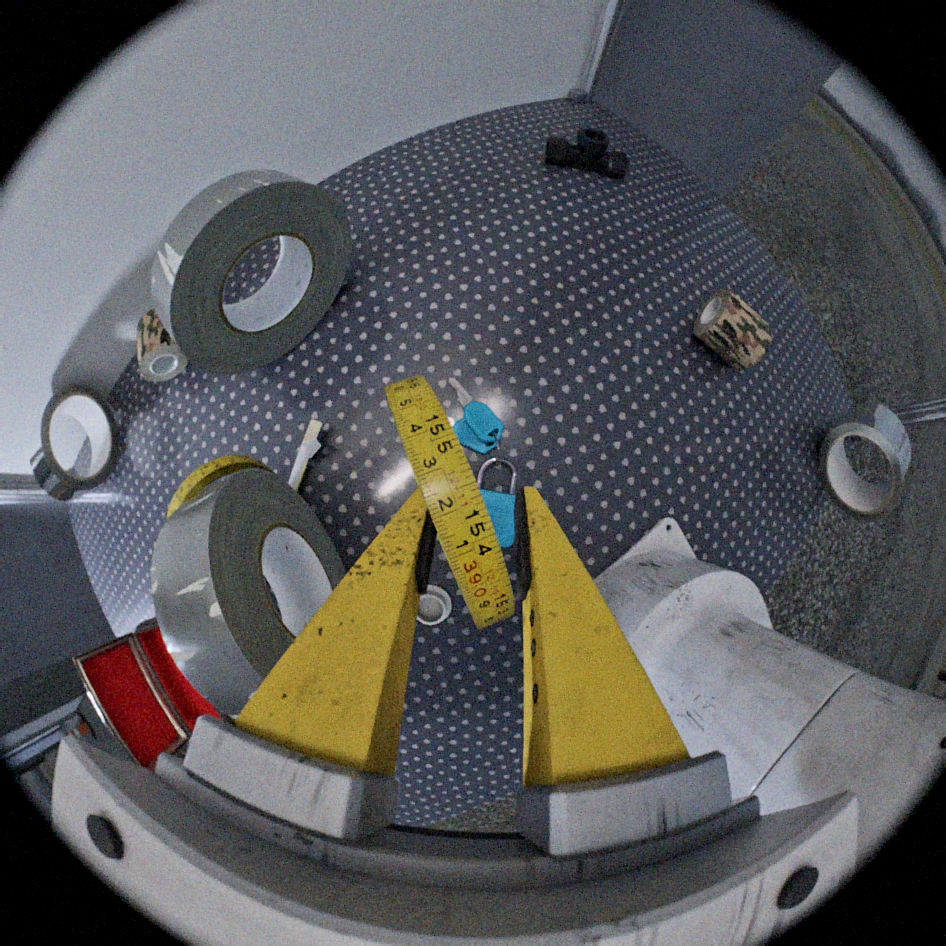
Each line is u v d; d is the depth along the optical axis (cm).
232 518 11.5
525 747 5.0
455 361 22.4
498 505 20.6
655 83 27.8
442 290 22.5
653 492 22.3
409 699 21.4
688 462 22.4
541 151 23.4
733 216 23.7
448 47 12.6
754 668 8.6
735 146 57.2
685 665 11.9
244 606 9.9
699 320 21.9
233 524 11.4
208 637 8.3
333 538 21.8
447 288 22.6
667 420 22.5
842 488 20.7
